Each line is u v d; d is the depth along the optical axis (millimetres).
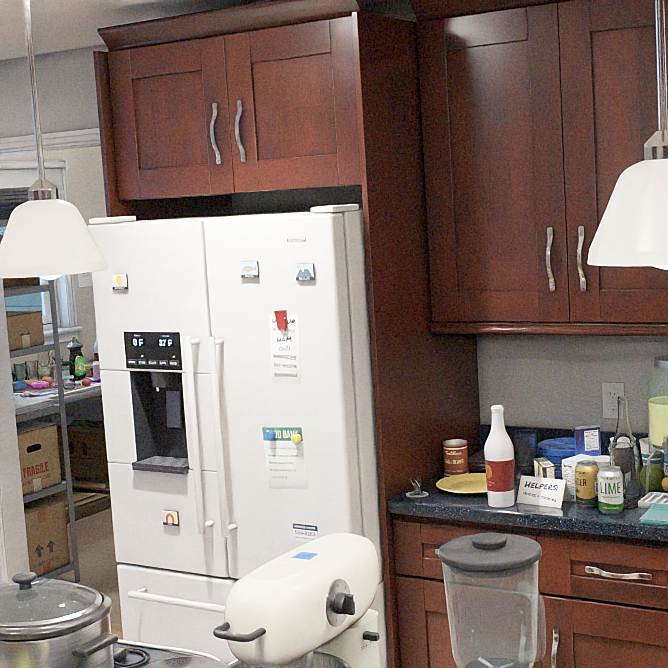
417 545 3537
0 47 4637
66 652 2125
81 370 7481
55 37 4455
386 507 3549
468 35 3572
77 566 5923
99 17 4043
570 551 3284
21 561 5494
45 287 5727
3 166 7460
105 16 4029
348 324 3415
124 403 3829
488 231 3631
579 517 3251
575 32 3401
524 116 3524
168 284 3670
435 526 3497
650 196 1412
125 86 3902
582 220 3462
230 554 3681
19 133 5040
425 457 3751
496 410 3378
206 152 3778
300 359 3451
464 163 3644
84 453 7531
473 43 3567
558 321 3541
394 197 3569
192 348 3654
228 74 3683
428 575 3531
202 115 3768
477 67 3581
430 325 3765
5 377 5402
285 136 3616
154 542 3839
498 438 3375
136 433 3832
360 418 3476
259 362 3528
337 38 3467
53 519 5808
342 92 3482
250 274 3491
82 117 4845
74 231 1978
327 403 3421
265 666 1728
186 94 3790
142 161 3918
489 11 3543
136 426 3832
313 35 3508
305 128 3575
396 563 3583
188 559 3773
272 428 3534
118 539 3920
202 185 3791
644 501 3355
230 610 1729
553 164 3486
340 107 3492
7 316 5564
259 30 3604
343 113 3489
